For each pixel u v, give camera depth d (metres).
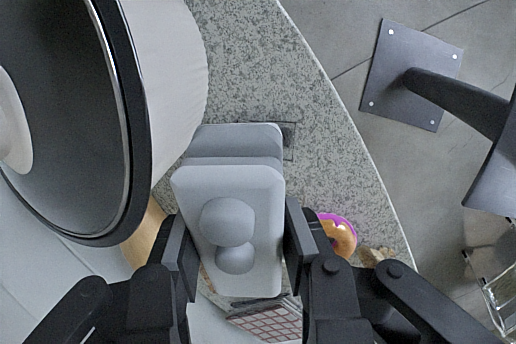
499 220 1.242
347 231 0.313
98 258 0.375
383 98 1.036
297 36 0.233
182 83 0.188
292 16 0.938
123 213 0.172
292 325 0.448
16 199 0.276
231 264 0.077
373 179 0.302
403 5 0.817
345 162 0.297
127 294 0.058
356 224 0.343
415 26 0.851
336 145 0.288
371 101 1.054
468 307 1.799
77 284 0.052
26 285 0.235
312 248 0.073
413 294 0.052
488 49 0.795
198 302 0.522
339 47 0.972
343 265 0.064
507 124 0.280
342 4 0.874
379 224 0.337
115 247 0.417
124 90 0.118
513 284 1.053
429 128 1.057
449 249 1.434
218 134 0.081
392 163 1.201
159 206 0.367
